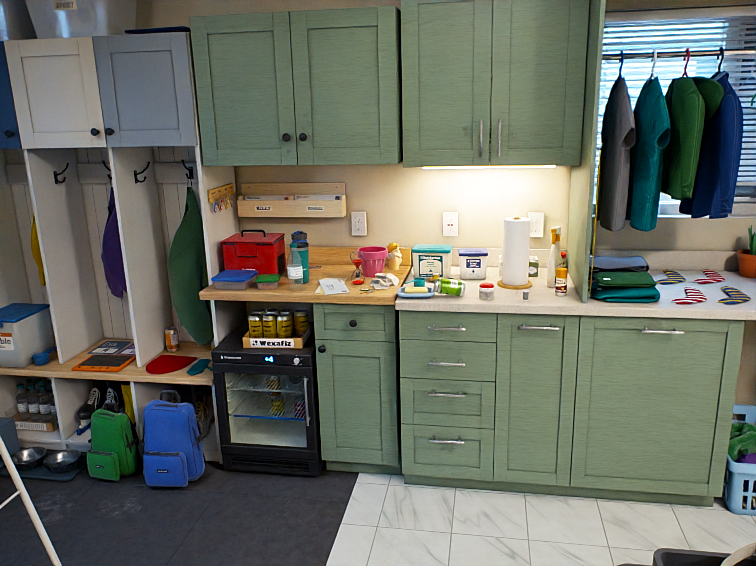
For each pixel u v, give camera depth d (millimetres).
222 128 2778
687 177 2319
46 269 3107
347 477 2998
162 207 3314
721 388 2487
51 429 3359
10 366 3204
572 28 2479
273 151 2758
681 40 2745
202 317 3278
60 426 3246
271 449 2970
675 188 2492
